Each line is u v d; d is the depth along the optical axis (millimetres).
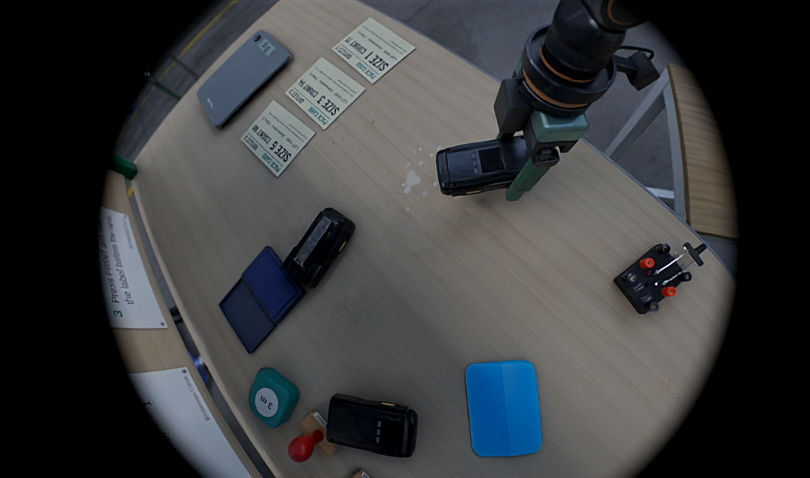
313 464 374
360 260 424
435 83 461
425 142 442
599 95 180
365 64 500
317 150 483
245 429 407
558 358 341
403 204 428
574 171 384
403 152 446
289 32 575
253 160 512
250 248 471
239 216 491
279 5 612
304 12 581
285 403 372
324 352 406
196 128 575
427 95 459
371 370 386
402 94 470
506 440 326
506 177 320
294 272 398
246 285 449
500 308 368
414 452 352
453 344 371
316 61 533
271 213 477
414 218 419
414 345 381
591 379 327
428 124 447
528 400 331
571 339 342
